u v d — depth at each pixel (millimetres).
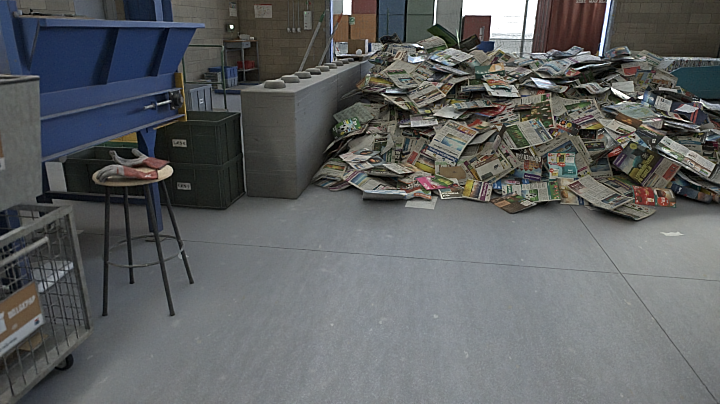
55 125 2094
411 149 4462
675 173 3817
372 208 3584
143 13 7562
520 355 1977
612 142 4224
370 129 4703
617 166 3878
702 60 9322
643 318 2241
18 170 1506
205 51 10198
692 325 2192
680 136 4435
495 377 1850
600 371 1889
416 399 1736
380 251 2891
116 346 2007
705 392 1784
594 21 14277
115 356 1946
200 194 3513
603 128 4300
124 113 2556
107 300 2210
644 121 4437
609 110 4721
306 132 3895
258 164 3700
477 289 2478
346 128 4645
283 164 3669
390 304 2334
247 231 3156
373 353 1980
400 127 4474
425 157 4284
